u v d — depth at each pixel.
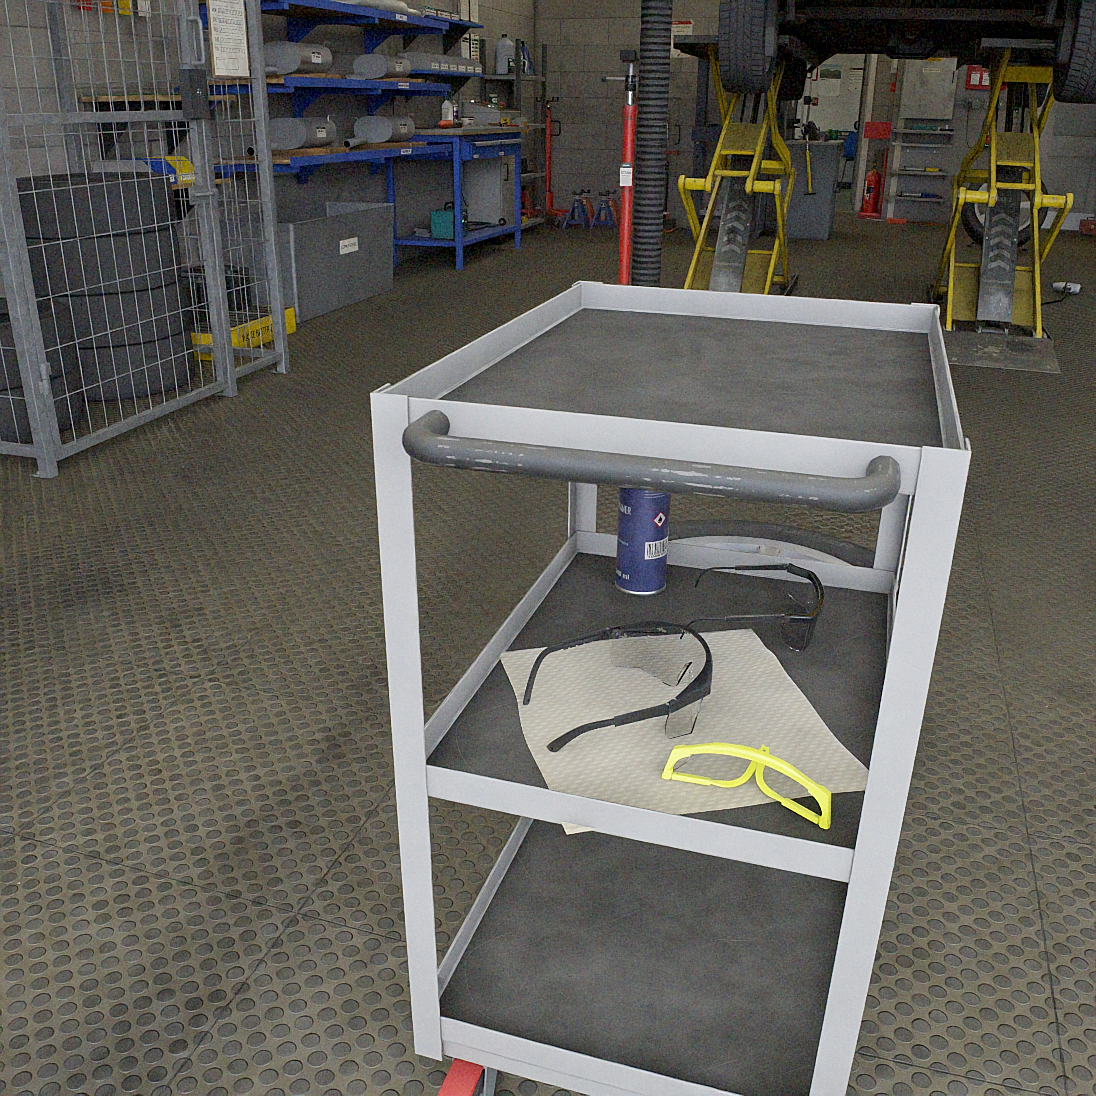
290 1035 1.215
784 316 1.191
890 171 10.001
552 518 2.761
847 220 10.359
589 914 1.191
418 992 1.006
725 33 3.958
